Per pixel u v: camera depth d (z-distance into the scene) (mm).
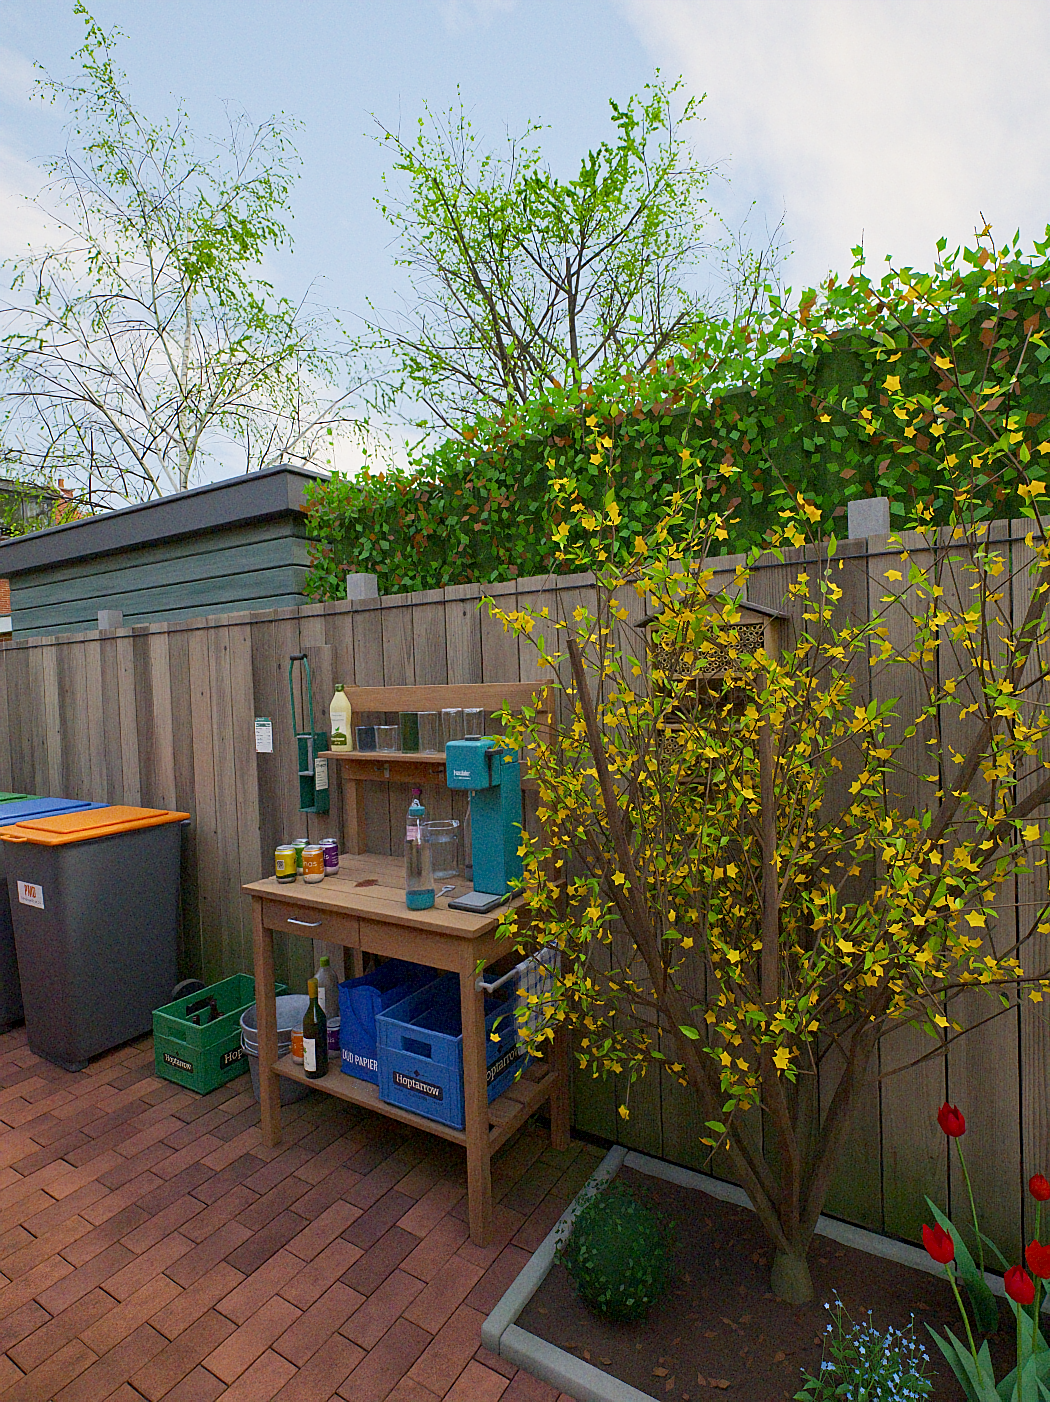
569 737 1560
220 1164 2276
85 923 2853
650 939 1549
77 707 3870
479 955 1908
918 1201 1821
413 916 1978
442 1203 2073
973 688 1715
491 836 2085
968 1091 1753
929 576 1754
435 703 2458
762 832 1384
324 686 2826
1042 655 1642
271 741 3047
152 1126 2487
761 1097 2032
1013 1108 1706
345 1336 1666
